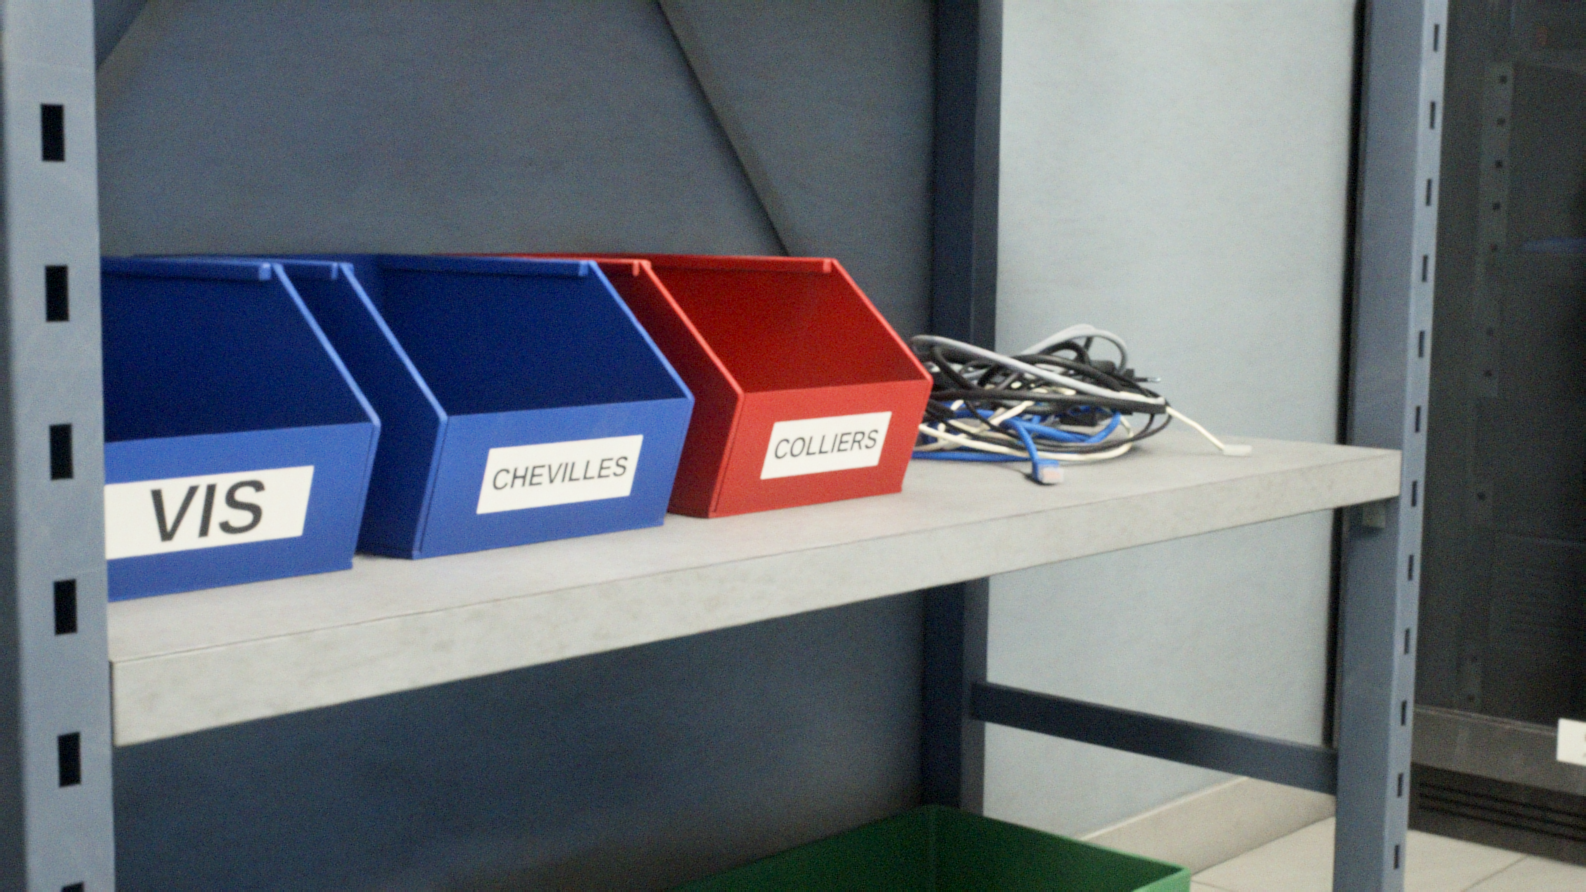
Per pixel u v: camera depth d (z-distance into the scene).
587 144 1.363
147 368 0.949
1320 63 2.083
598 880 1.429
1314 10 2.065
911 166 1.615
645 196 1.406
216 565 0.810
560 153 1.346
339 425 0.829
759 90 1.480
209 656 0.710
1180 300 1.925
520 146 1.321
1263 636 2.098
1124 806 1.929
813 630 1.575
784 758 1.563
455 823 1.329
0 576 0.660
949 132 1.607
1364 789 1.416
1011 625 1.768
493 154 1.305
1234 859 2.073
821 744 1.594
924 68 1.616
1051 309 1.772
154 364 0.944
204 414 0.920
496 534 0.916
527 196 1.328
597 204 1.374
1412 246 1.364
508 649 0.810
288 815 1.232
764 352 1.185
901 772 1.672
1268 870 2.039
